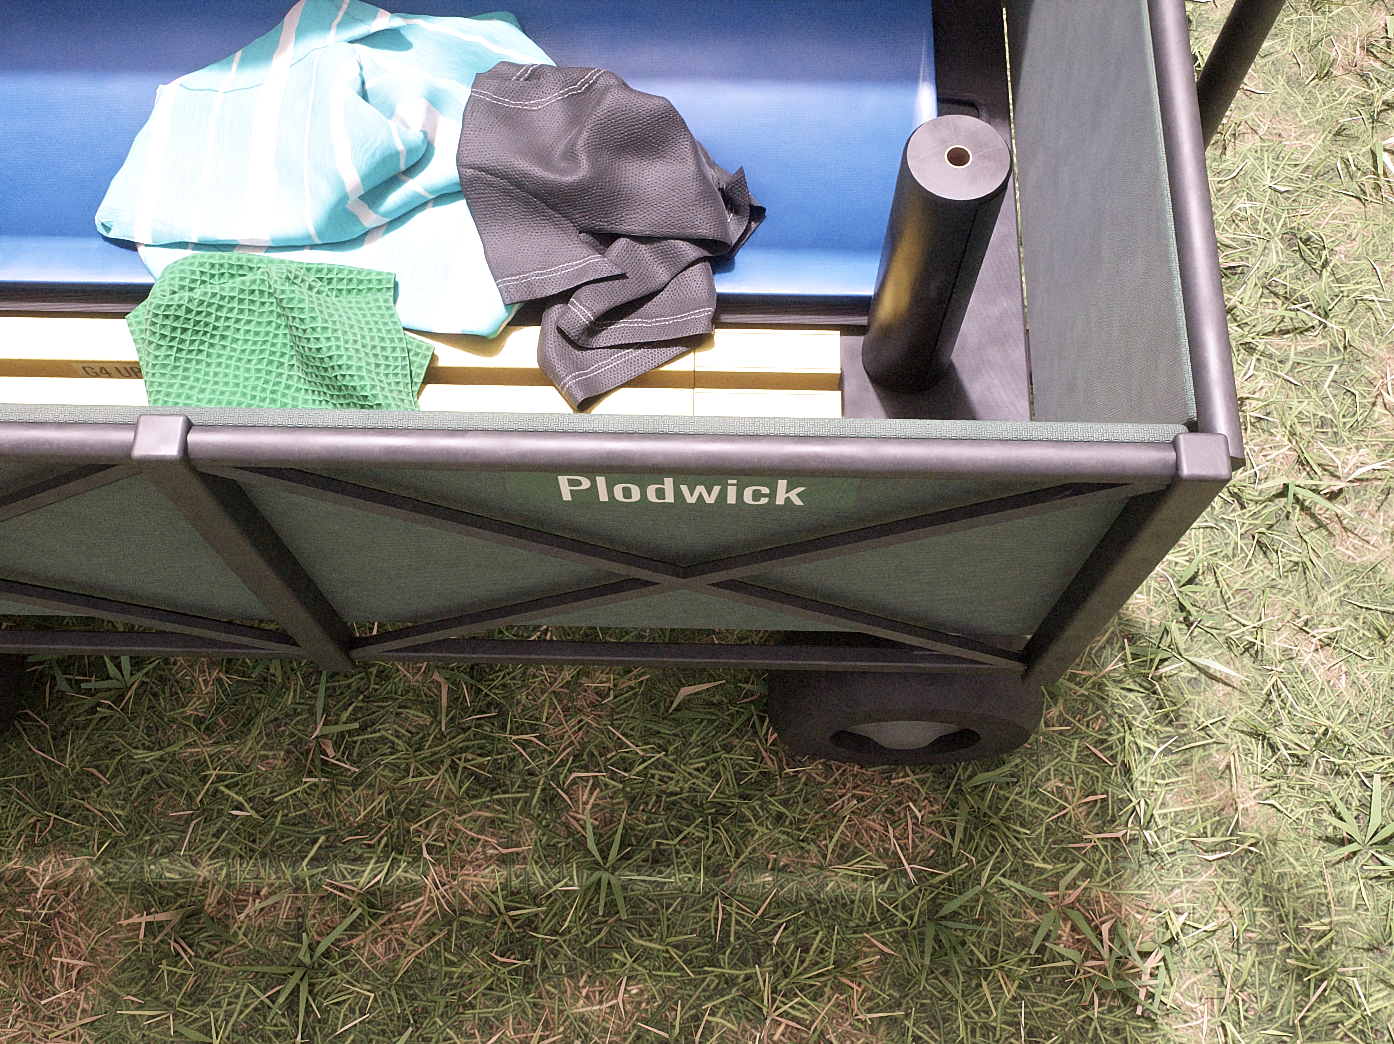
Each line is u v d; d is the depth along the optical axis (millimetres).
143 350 882
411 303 891
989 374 909
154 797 1075
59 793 1076
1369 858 1051
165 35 986
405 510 647
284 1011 1017
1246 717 1091
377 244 915
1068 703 1097
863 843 1058
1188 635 1116
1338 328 1200
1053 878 1047
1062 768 1078
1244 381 1199
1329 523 1151
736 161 943
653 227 897
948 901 1042
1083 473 586
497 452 588
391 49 947
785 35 982
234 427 594
